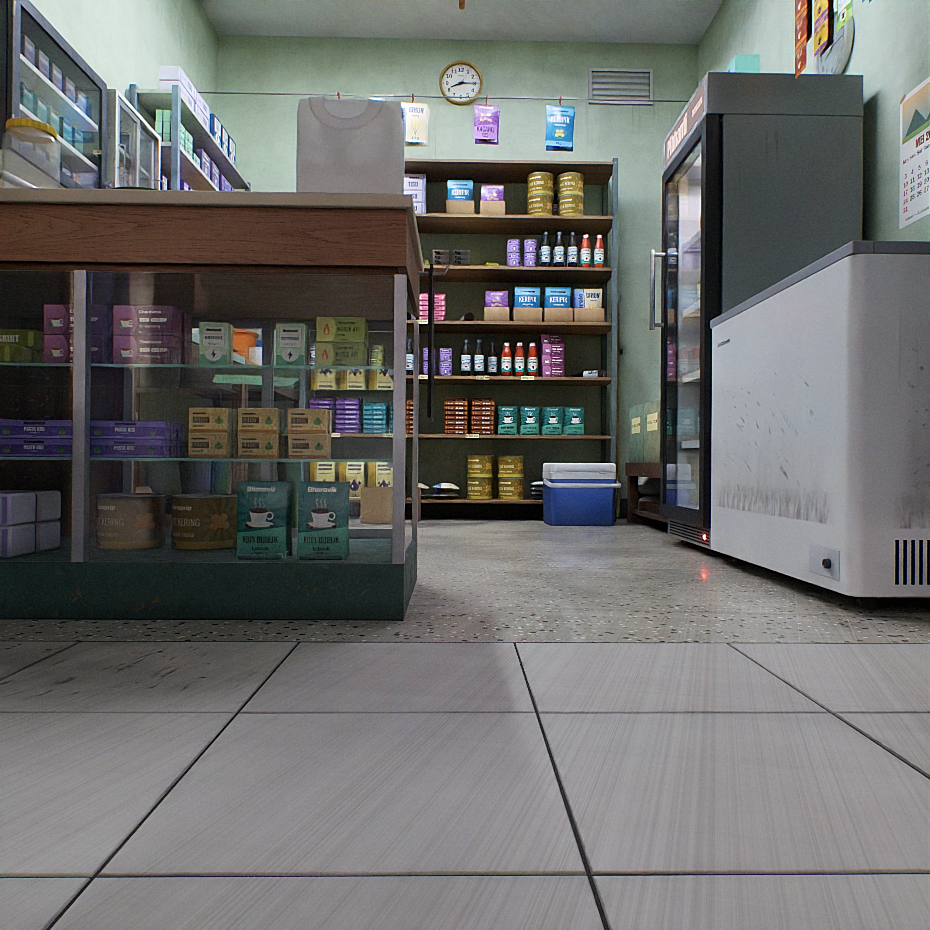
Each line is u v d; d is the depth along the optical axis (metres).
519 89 4.755
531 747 0.894
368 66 4.734
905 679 1.193
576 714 1.014
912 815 0.728
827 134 2.721
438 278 4.646
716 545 2.573
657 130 4.773
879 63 2.716
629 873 0.622
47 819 0.706
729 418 2.460
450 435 4.403
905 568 1.699
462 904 0.575
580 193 4.464
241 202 1.588
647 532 3.738
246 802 0.744
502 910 0.567
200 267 1.616
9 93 2.284
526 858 0.643
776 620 1.638
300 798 0.754
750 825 0.705
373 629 1.519
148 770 0.819
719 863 0.637
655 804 0.747
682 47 4.778
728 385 2.471
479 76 4.720
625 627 1.556
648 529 3.912
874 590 1.698
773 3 3.638
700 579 2.216
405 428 1.621
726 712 1.028
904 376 1.701
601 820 0.712
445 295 4.529
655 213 4.771
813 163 2.720
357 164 1.652
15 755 0.858
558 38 4.726
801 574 1.939
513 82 4.754
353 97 4.731
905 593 1.699
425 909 0.568
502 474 4.450
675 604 1.816
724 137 2.714
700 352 2.752
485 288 4.745
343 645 1.386
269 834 0.681
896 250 1.702
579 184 4.459
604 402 4.723
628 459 4.761
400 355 1.606
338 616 1.602
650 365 4.767
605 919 0.561
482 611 1.712
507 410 4.443
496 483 4.743
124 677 1.169
